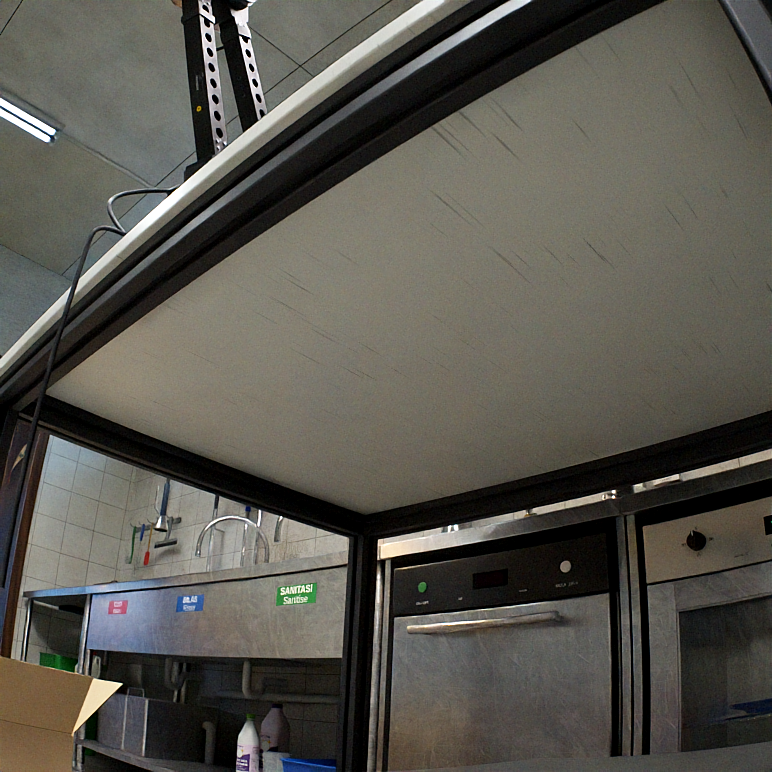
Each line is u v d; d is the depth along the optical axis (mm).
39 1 2430
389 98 464
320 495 1414
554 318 792
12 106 2908
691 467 1078
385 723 1610
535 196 613
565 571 1436
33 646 3477
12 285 4028
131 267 703
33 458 3858
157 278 688
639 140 538
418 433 1106
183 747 2493
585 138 543
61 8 2483
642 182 583
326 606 1891
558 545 1478
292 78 2923
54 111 3043
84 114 3078
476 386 953
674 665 1197
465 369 911
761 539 1177
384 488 1355
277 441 1162
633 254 677
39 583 3645
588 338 827
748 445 991
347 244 690
